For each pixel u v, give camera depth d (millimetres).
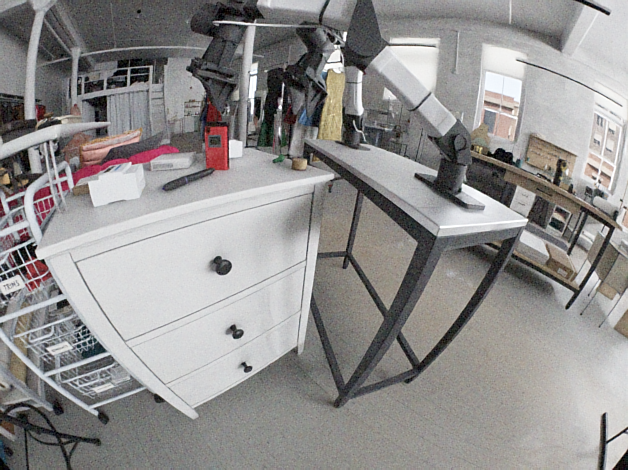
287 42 6659
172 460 314
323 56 428
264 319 552
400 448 446
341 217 2126
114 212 234
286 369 765
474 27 2638
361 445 477
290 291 586
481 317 1015
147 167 452
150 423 409
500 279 1349
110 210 237
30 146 129
